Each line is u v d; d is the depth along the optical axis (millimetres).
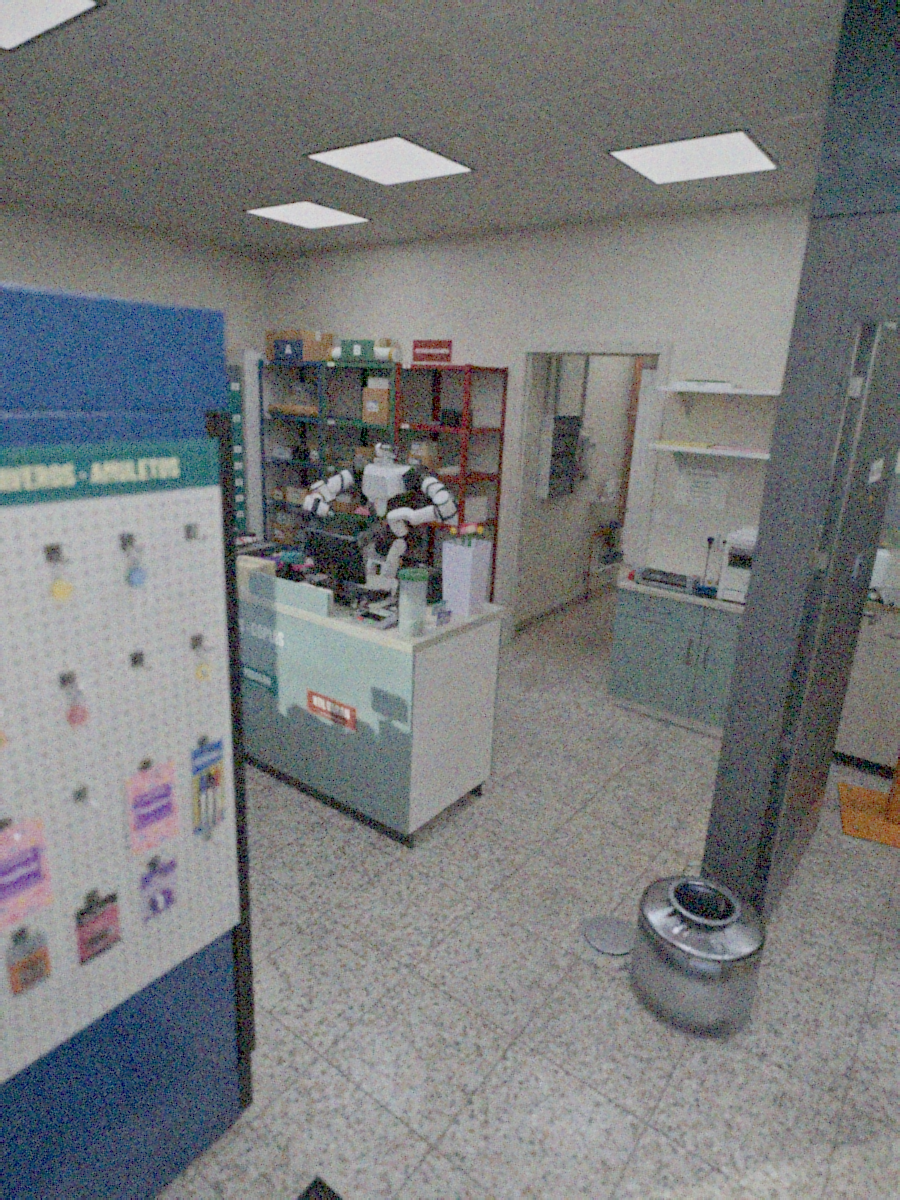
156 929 1474
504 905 2642
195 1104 1676
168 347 1244
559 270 4472
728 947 2066
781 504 2102
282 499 5855
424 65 2276
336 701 2987
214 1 1939
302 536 3584
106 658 1264
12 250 4520
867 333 1958
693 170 3208
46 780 1221
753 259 3810
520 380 4776
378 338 5146
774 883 2545
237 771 1570
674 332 4129
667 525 4379
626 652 4185
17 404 1072
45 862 1221
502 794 3358
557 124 2731
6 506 1082
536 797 3345
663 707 4113
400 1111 1881
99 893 1349
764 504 2130
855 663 3601
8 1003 1248
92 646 1239
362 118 2762
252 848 2899
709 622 3854
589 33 2026
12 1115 1303
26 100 2724
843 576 2330
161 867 1430
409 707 2737
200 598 1396
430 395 5258
